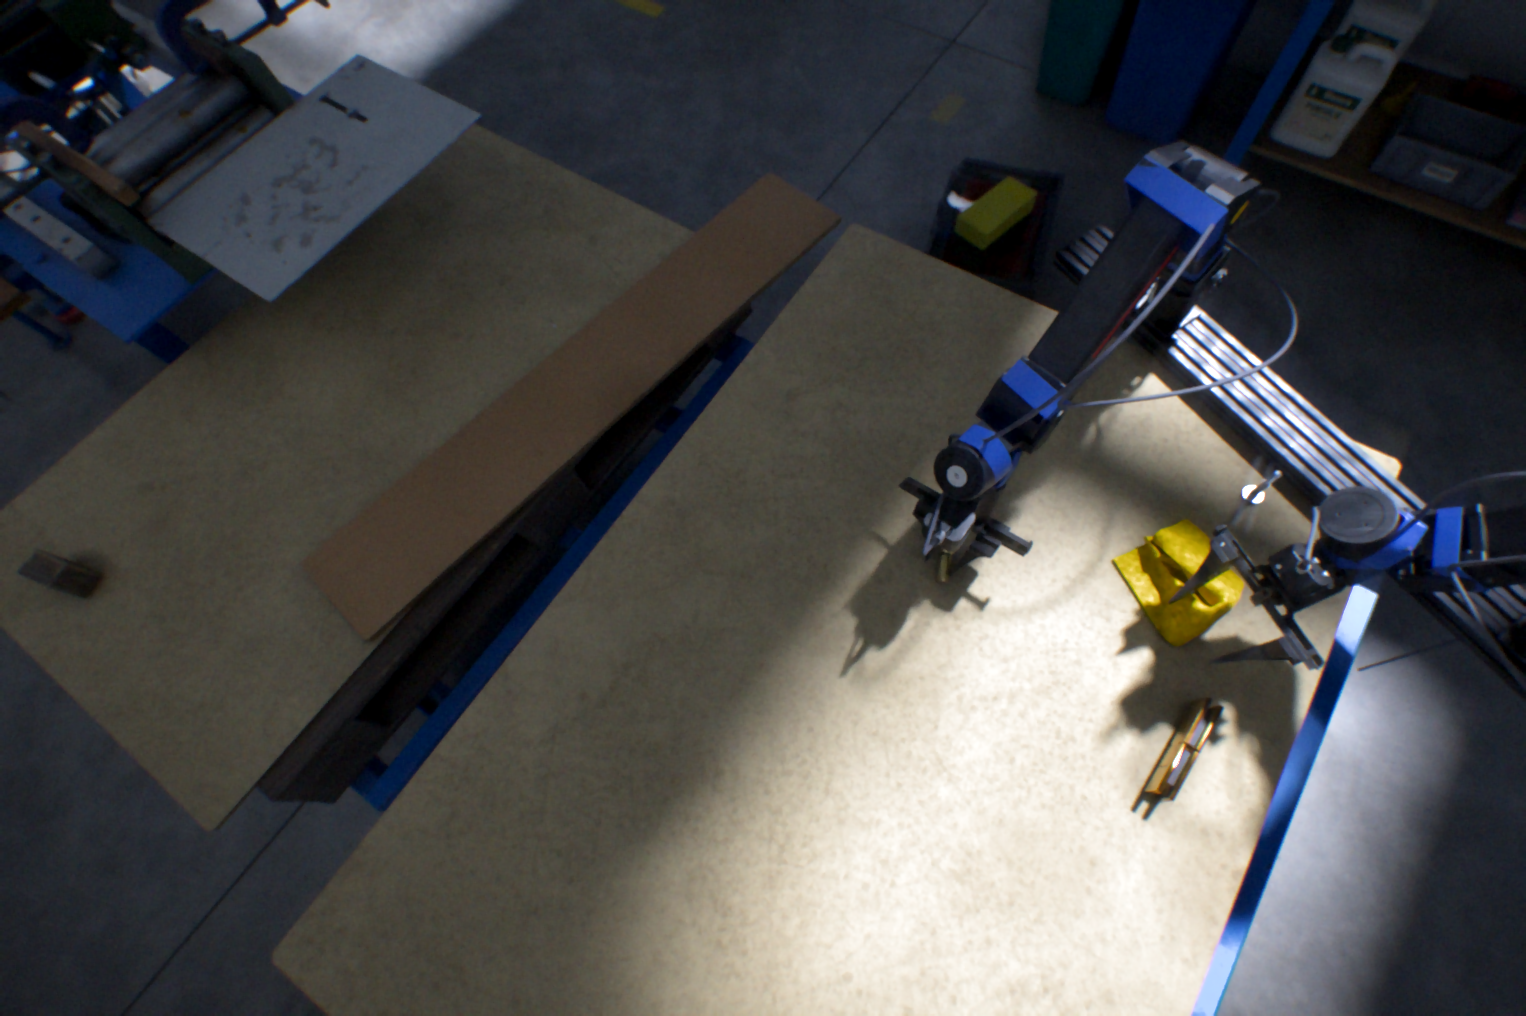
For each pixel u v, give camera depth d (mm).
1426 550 699
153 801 1735
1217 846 798
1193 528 935
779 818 834
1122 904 781
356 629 1153
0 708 1848
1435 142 2052
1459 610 855
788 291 2241
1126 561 928
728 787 850
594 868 823
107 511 1279
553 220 1497
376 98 1298
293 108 1297
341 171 1229
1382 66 1872
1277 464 962
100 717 1131
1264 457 974
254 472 1294
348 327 1414
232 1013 1550
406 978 790
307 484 1278
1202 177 676
